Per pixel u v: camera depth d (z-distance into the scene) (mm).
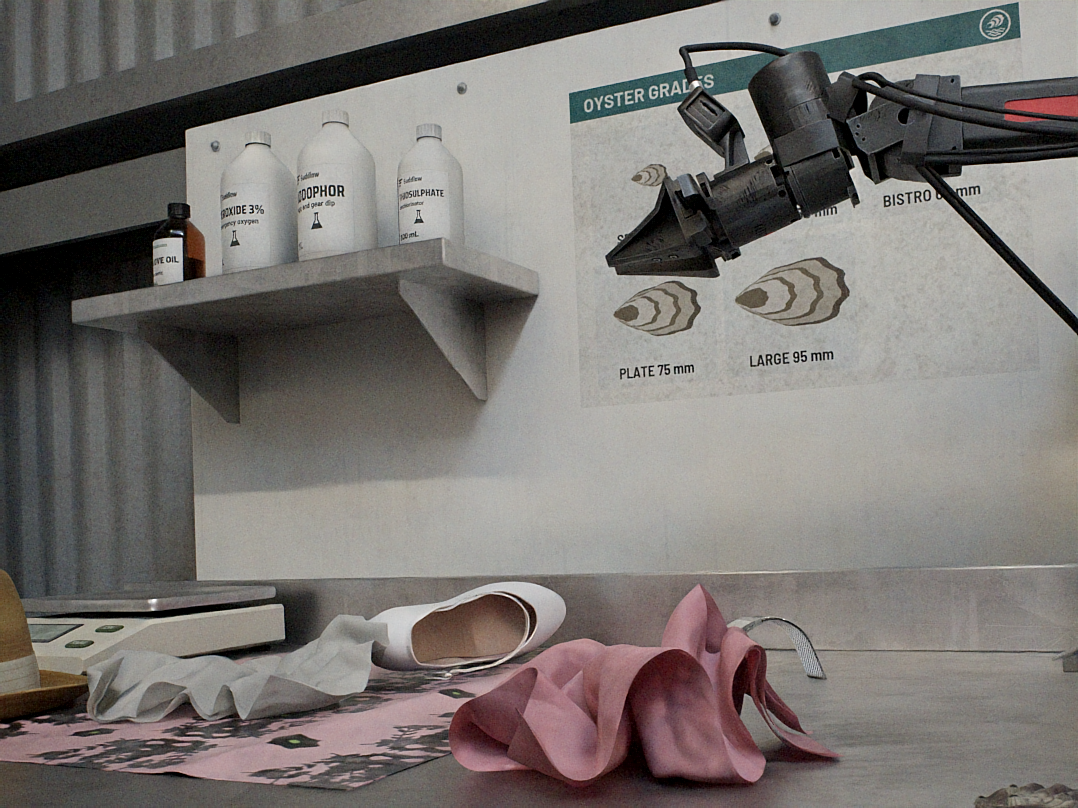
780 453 1220
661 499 1276
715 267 920
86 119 1666
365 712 793
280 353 1497
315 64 1504
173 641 1162
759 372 1229
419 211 1256
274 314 1379
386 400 1427
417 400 1408
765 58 1227
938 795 527
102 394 1886
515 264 1290
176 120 1787
